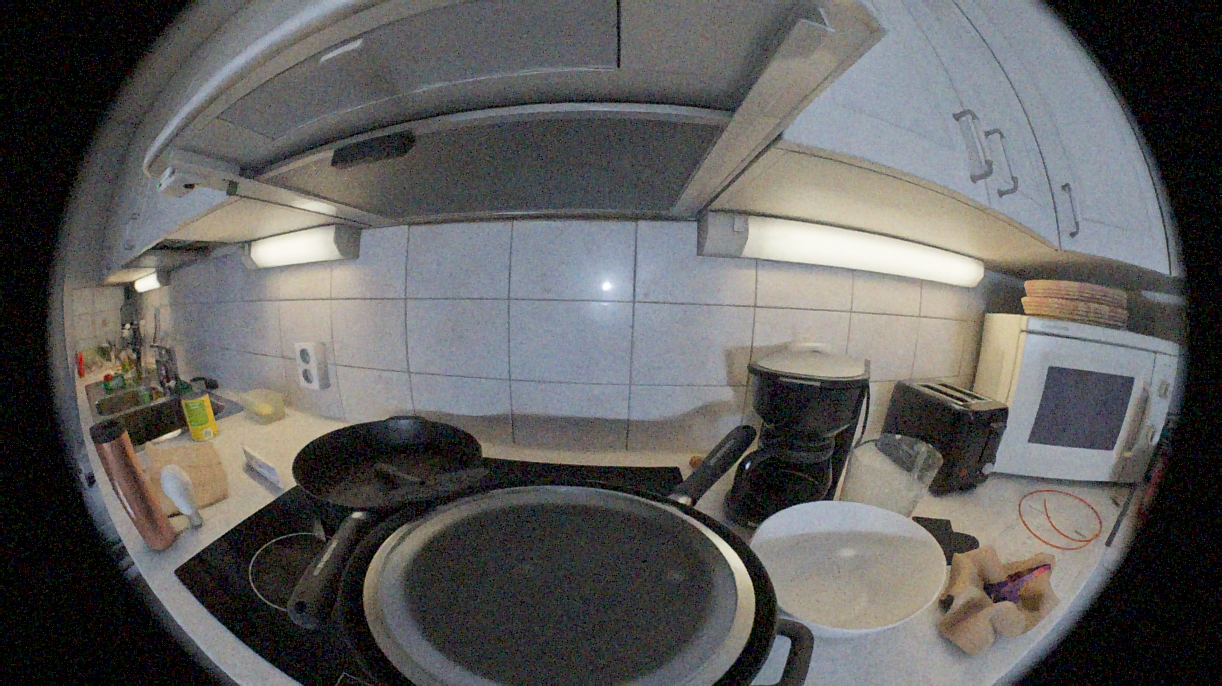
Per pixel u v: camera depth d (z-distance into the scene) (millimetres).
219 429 380
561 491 282
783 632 126
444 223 546
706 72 146
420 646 90
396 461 464
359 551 150
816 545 275
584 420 591
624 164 280
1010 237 279
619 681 90
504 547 211
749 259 554
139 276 434
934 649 79
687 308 565
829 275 556
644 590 175
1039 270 386
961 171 214
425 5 74
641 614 151
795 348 542
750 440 377
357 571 133
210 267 547
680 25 105
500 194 373
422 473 443
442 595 143
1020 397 300
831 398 302
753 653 102
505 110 178
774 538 277
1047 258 289
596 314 567
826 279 557
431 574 159
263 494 271
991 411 304
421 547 181
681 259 555
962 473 311
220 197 216
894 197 290
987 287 554
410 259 554
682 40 117
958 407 342
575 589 174
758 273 557
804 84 139
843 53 99
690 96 176
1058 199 198
